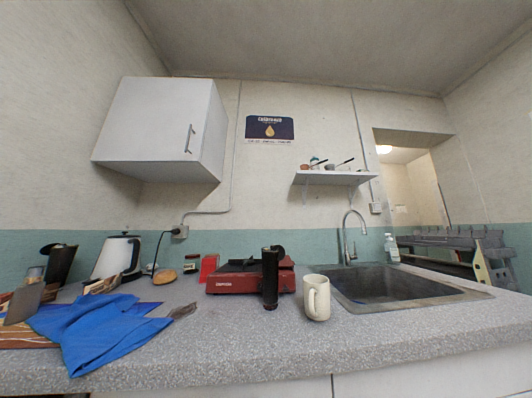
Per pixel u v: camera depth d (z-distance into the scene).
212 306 0.377
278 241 0.846
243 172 0.935
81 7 0.538
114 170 0.693
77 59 0.536
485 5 0.770
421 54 1.025
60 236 0.500
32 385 0.185
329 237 0.877
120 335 0.248
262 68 1.133
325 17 0.840
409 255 1.191
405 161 2.814
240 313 0.345
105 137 0.602
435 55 1.028
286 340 0.256
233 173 0.911
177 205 0.847
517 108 0.879
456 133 1.206
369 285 0.704
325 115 1.116
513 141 0.900
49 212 0.473
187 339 0.257
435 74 1.165
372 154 1.061
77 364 0.189
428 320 0.293
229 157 0.954
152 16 0.809
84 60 0.558
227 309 0.363
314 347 0.238
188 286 0.512
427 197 2.513
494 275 0.813
